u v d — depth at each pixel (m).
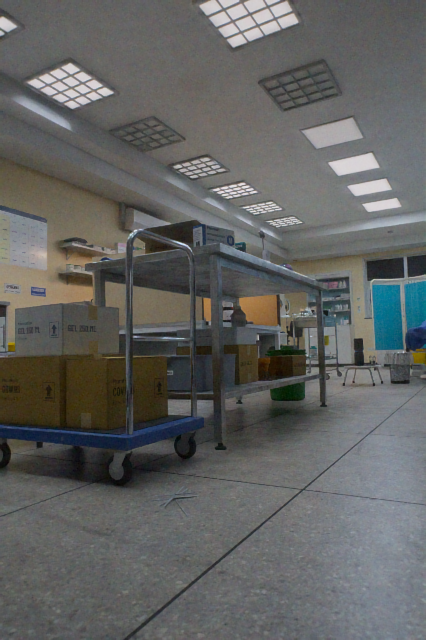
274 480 1.536
